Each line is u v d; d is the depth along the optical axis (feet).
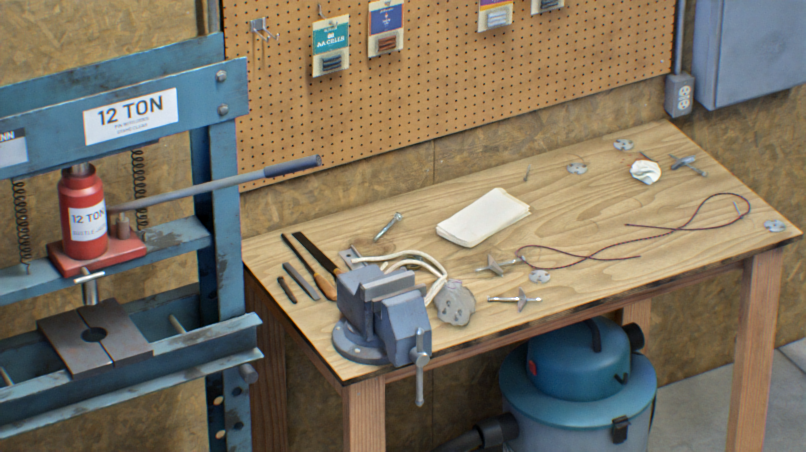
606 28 19.087
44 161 15.681
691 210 18.828
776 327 22.053
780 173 21.023
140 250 16.461
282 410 19.446
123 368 16.875
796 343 22.269
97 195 16.104
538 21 18.711
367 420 17.471
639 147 19.611
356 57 18.035
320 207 18.711
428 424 20.518
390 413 20.231
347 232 18.582
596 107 19.572
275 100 17.877
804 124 20.851
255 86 17.723
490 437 19.354
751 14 19.396
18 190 15.988
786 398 21.577
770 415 21.373
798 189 21.240
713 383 21.765
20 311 17.835
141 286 18.262
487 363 20.483
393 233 18.569
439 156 19.030
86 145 15.775
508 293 17.895
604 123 19.706
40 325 16.970
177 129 16.061
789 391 21.663
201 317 17.492
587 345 19.201
